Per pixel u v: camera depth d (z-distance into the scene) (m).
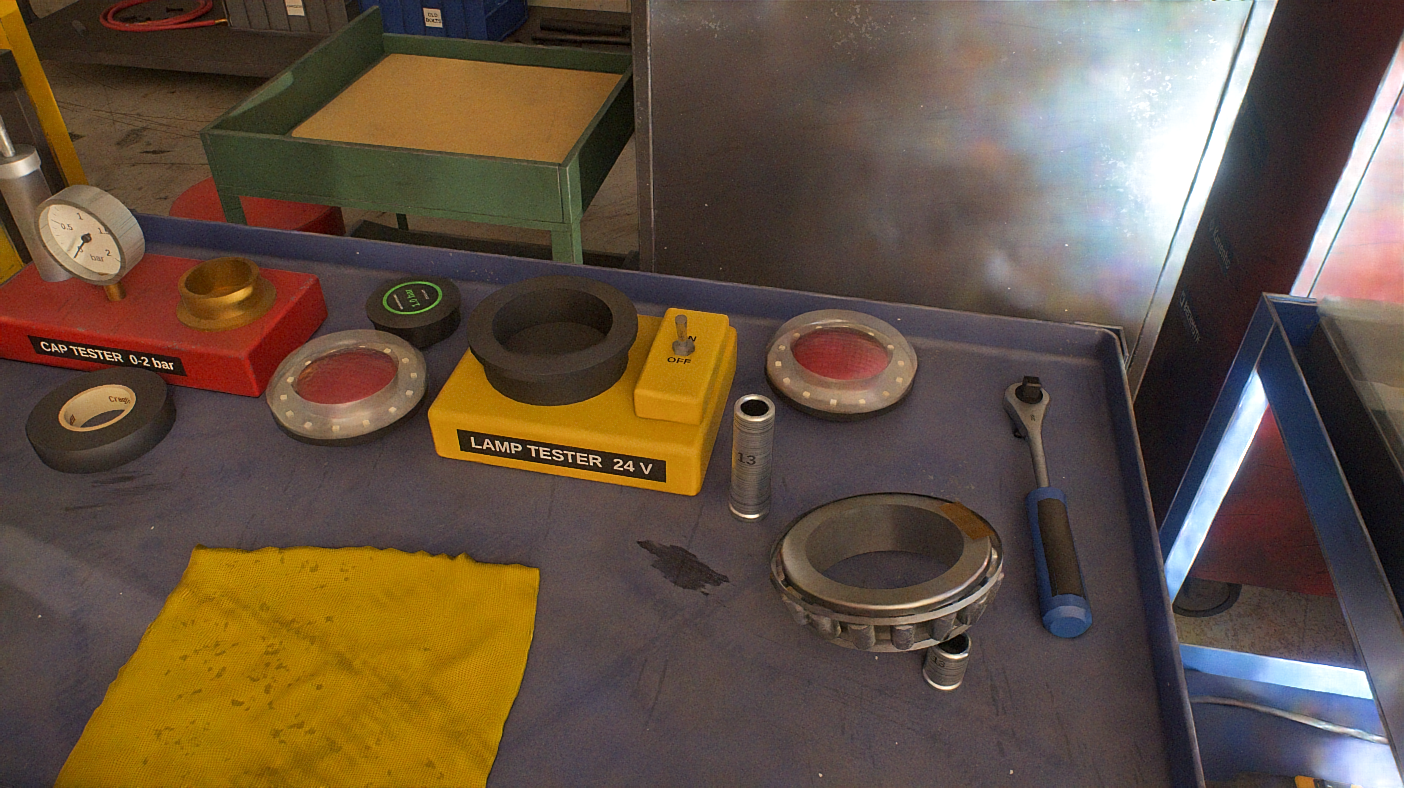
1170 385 1.496
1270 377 0.632
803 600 0.494
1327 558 0.525
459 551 0.565
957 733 0.477
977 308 1.210
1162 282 1.137
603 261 1.826
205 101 3.058
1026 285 1.177
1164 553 0.781
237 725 0.473
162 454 0.626
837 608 0.477
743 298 0.731
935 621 0.467
